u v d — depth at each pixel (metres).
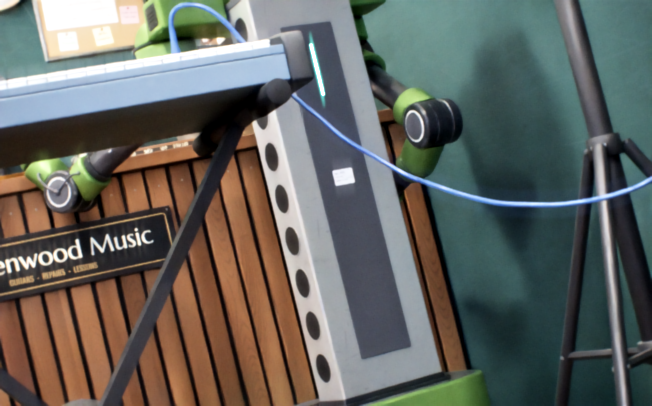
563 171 2.825
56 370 3.019
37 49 5.158
